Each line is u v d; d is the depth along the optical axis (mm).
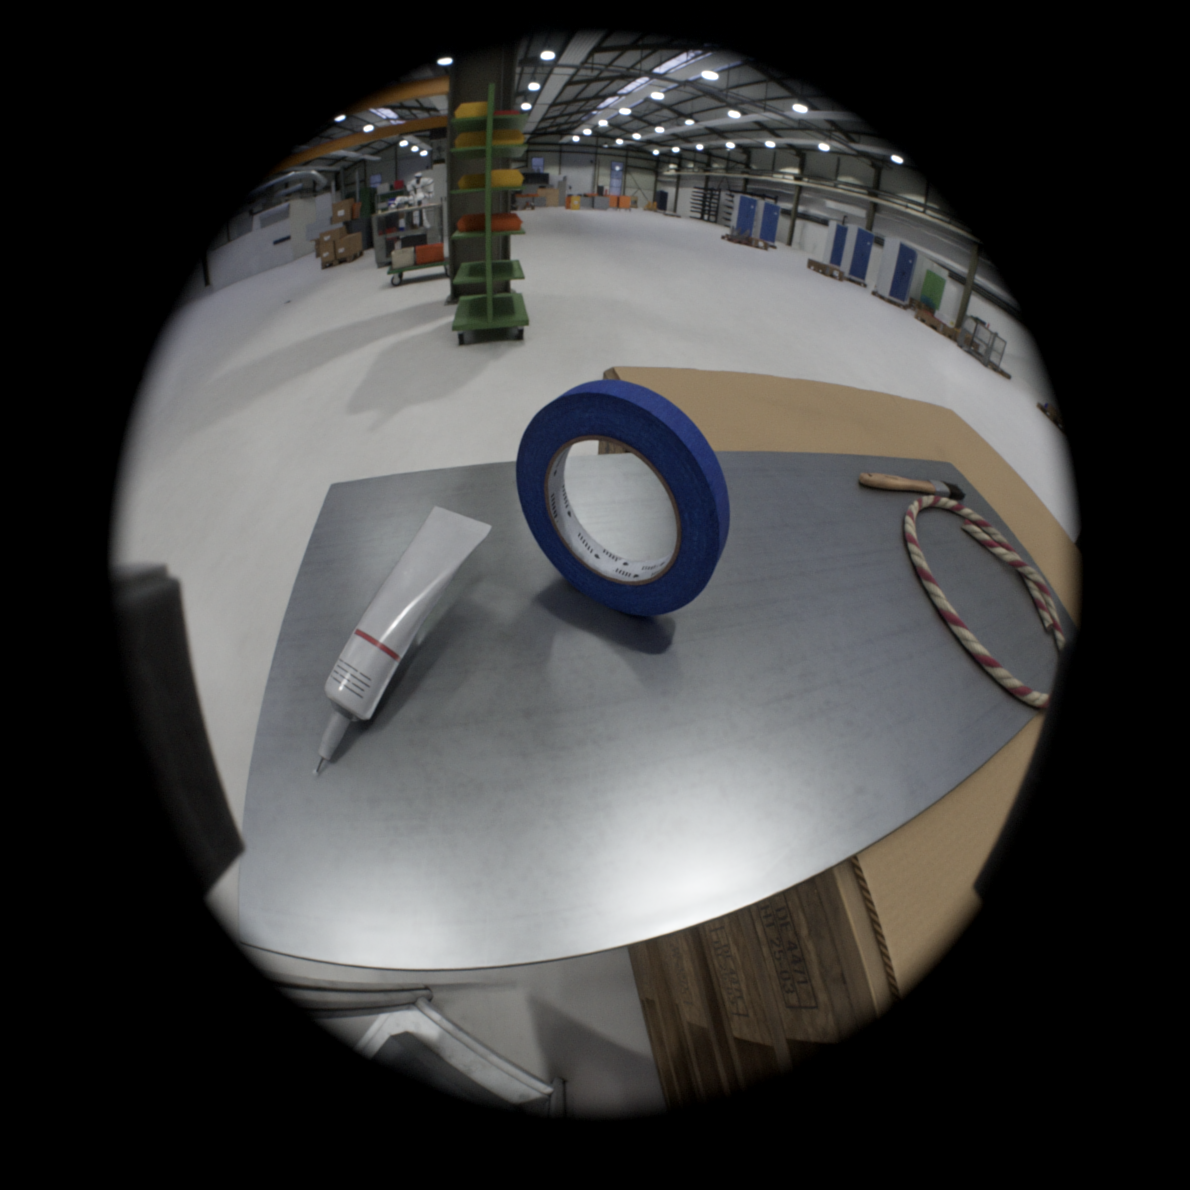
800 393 562
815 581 295
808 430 479
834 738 213
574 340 3236
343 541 289
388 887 151
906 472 433
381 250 6138
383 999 436
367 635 199
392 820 171
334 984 355
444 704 215
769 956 226
